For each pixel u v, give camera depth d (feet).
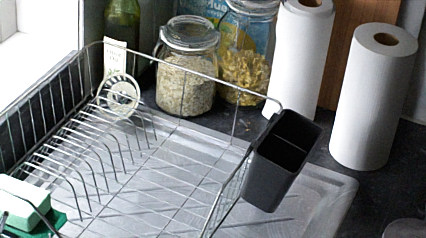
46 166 4.157
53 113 4.337
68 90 4.566
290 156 3.988
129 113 4.476
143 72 5.089
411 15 4.514
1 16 4.521
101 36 4.767
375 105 4.207
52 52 4.568
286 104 4.663
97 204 4.118
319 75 4.583
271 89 4.682
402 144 4.718
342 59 4.746
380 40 4.243
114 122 4.534
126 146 4.352
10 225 3.724
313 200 4.293
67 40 4.593
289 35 4.412
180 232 4.005
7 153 4.135
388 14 4.508
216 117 4.770
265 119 4.798
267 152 4.041
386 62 4.044
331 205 4.239
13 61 4.459
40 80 4.326
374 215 4.190
